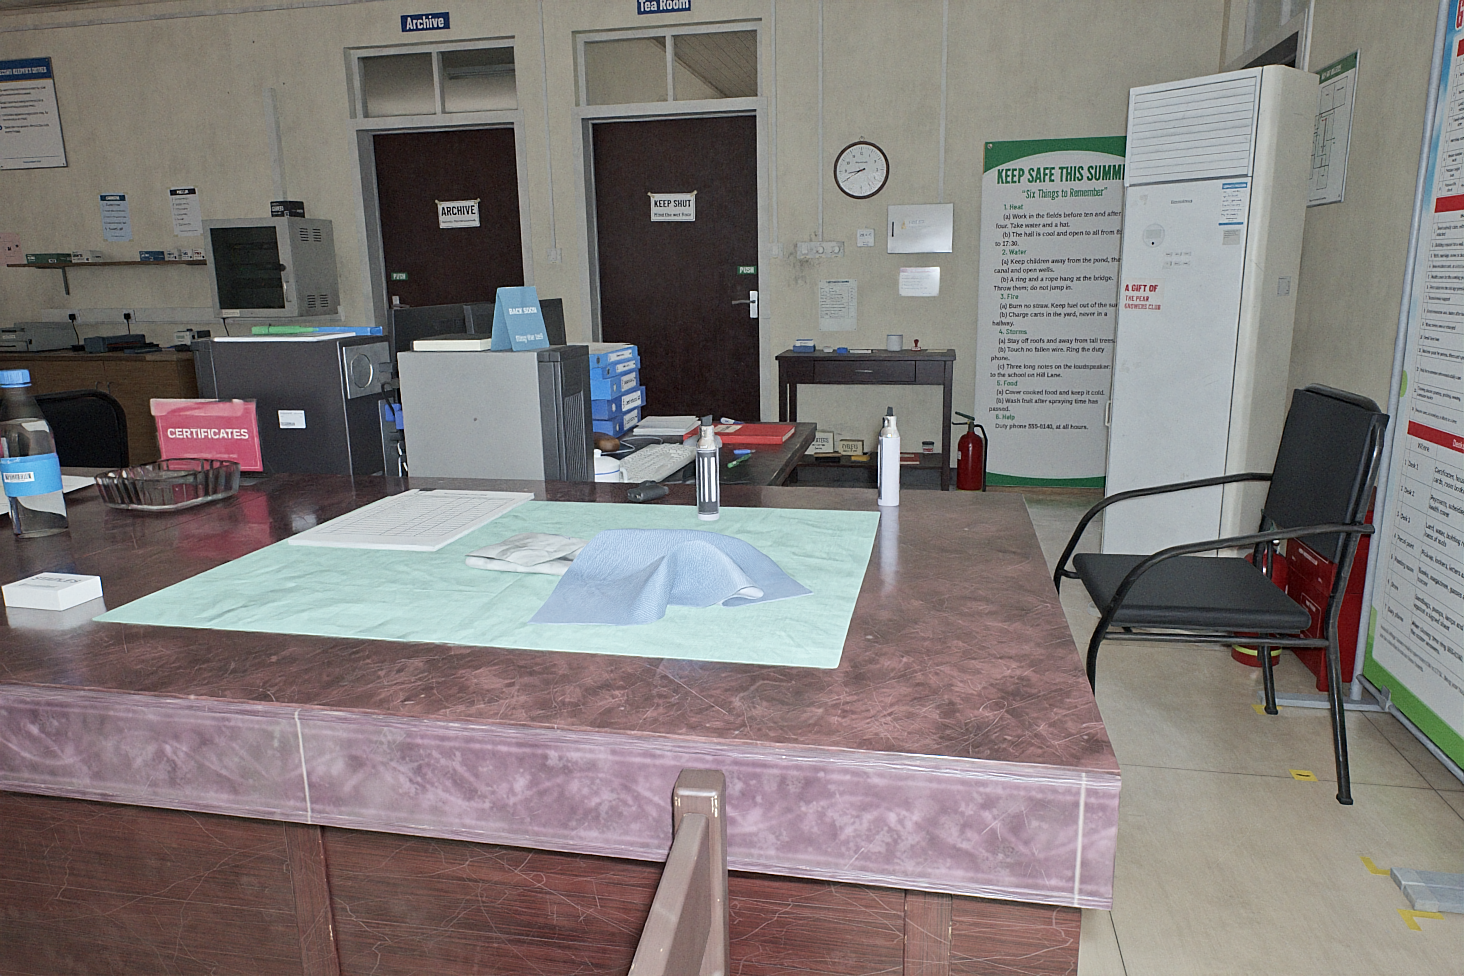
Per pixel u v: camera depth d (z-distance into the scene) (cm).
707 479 131.0
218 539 127.7
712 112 532.2
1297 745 243.8
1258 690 275.4
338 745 77.3
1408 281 239.8
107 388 570.2
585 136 548.5
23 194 623.4
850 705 75.7
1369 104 303.5
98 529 134.0
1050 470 516.4
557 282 563.9
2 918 105.9
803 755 69.1
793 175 524.2
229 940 99.9
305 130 575.2
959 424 503.9
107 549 123.9
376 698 78.6
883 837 69.4
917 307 525.9
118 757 82.2
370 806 78.0
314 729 77.5
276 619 97.0
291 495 152.9
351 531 127.2
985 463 503.8
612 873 88.7
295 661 86.5
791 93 515.3
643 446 253.0
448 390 163.2
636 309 574.1
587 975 91.7
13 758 84.7
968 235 512.7
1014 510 135.2
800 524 129.5
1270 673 258.2
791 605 98.2
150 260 596.4
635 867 88.1
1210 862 196.9
